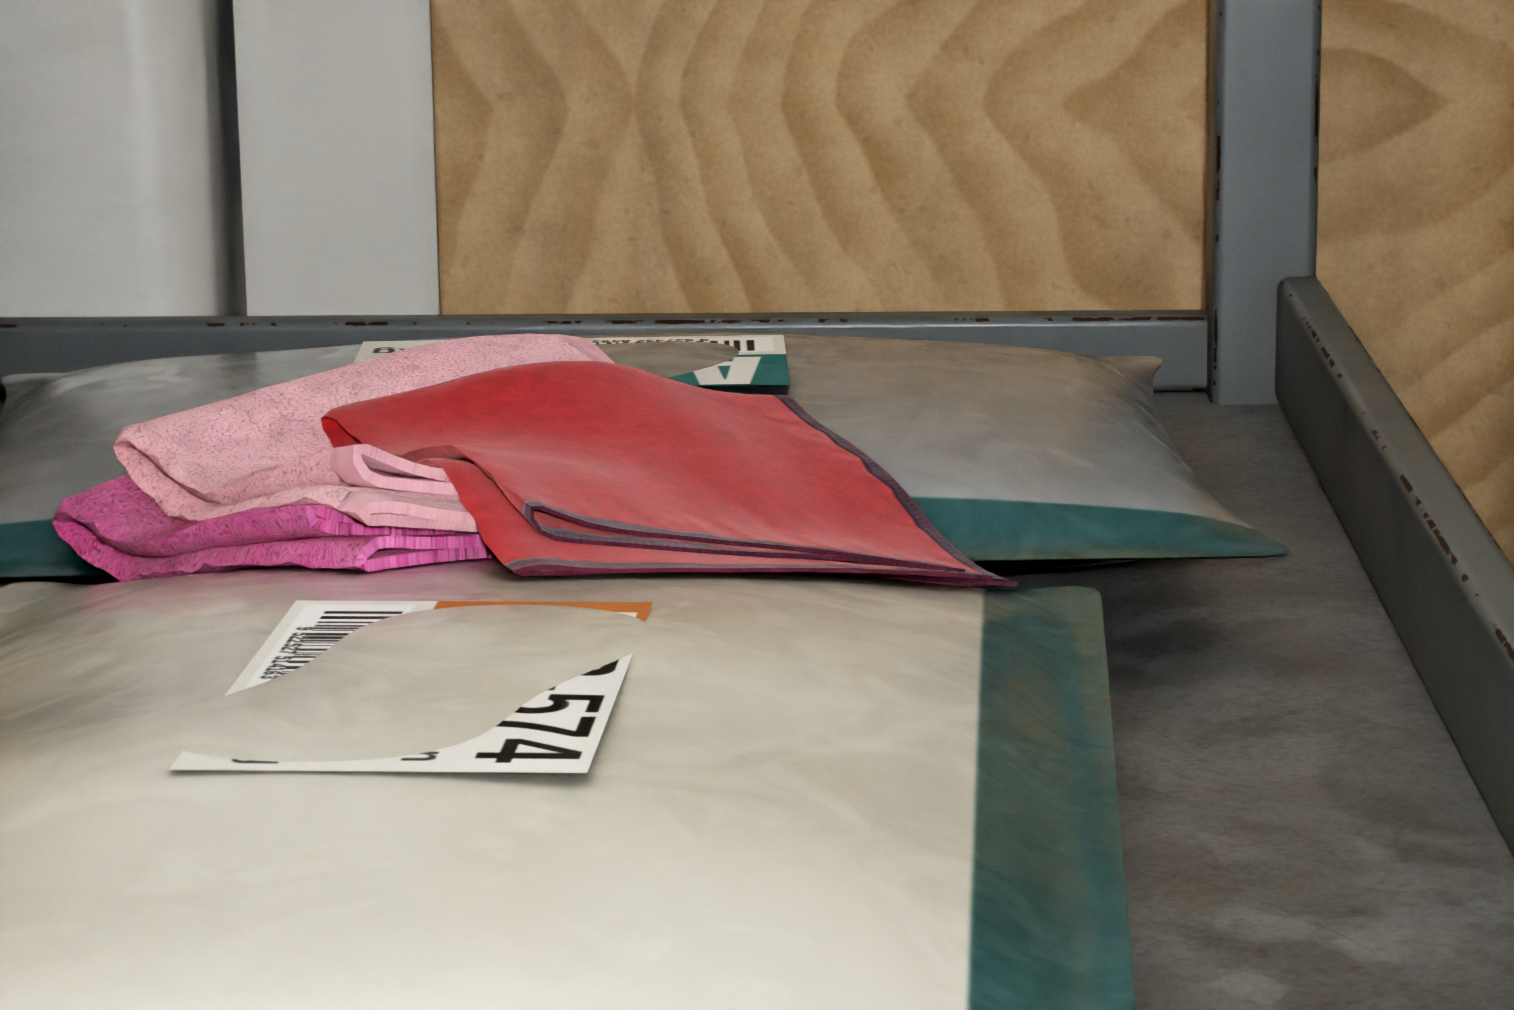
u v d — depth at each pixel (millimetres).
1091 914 548
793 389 837
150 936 501
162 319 1041
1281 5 992
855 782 568
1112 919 547
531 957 493
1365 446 822
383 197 1118
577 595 656
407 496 696
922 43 1086
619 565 681
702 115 1093
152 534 737
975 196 1096
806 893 518
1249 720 719
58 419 841
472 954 493
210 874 520
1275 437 974
